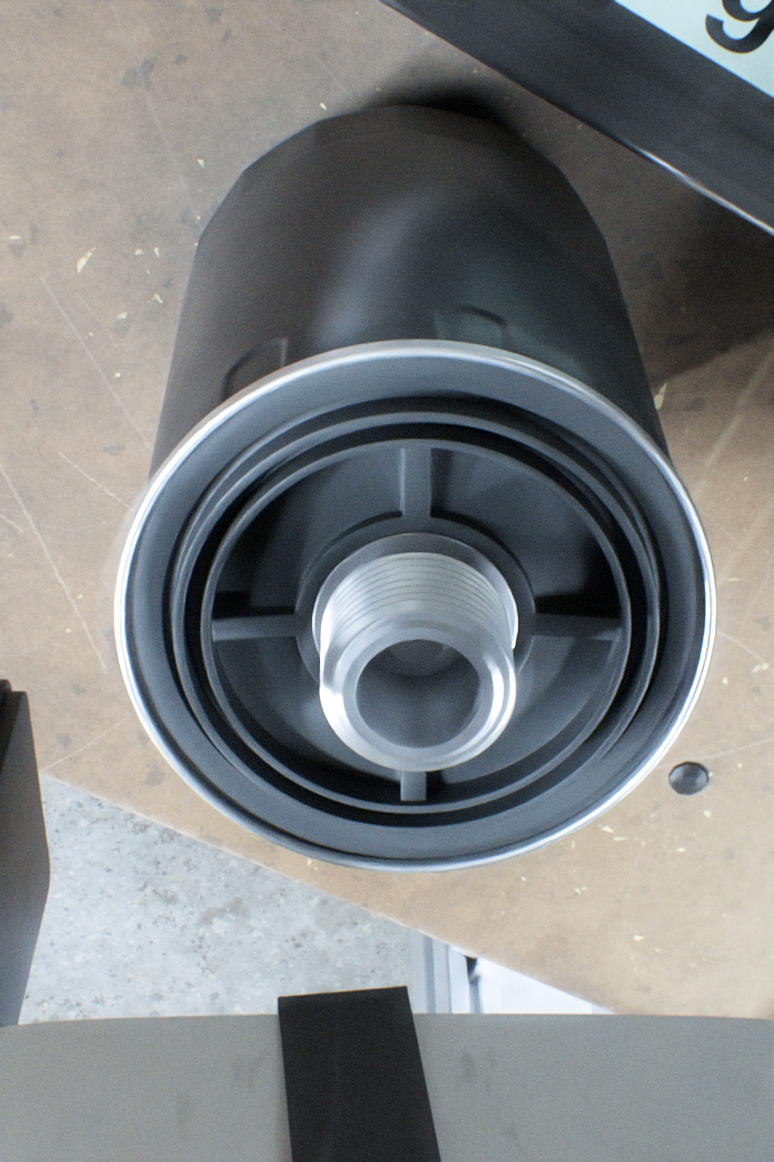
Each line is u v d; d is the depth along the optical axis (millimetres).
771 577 420
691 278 391
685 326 395
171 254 388
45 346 396
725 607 423
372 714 276
